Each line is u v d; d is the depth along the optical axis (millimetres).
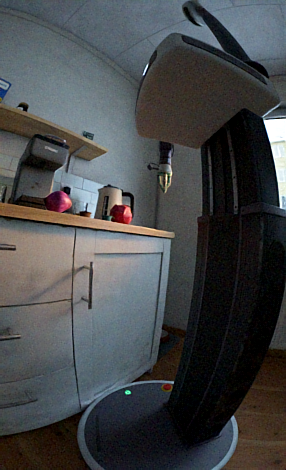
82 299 451
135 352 655
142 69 1167
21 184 500
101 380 493
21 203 412
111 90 1130
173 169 1530
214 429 183
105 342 523
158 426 268
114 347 556
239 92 194
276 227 222
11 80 540
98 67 996
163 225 1544
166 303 1424
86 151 893
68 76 817
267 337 211
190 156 1421
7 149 629
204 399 228
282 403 283
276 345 690
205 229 380
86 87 944
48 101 754
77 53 819
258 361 207
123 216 648
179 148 1504
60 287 403
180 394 323
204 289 352
